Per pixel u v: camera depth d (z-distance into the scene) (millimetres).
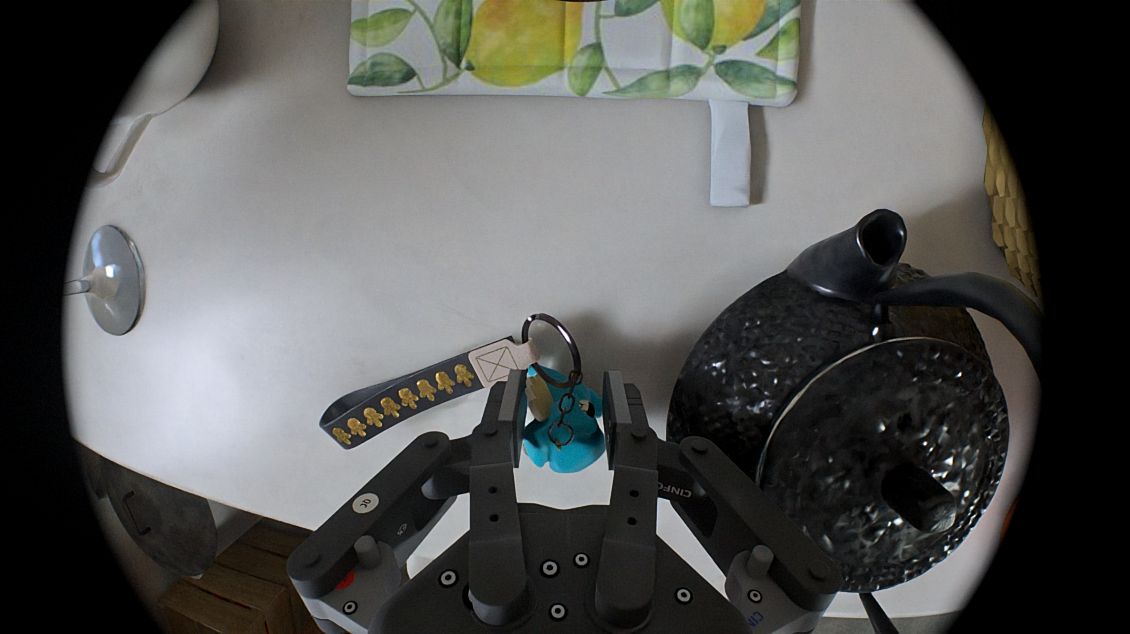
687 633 82
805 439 123
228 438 236
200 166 204
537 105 182
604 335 201
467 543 103
